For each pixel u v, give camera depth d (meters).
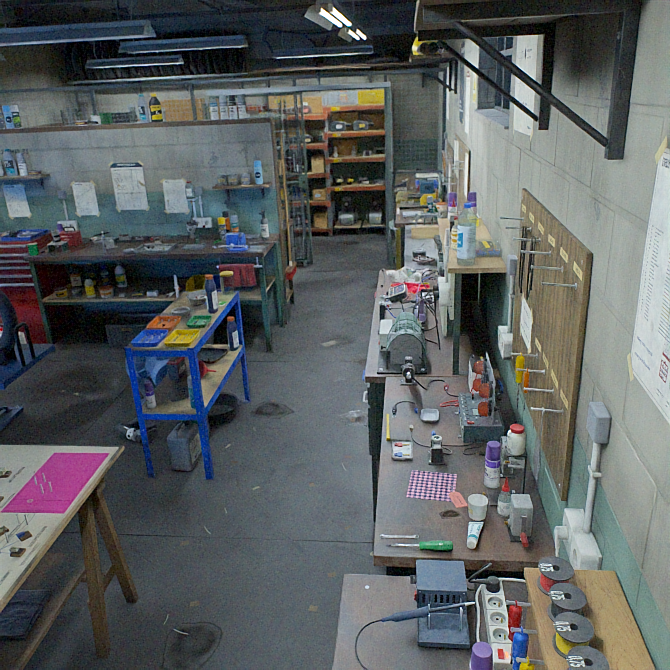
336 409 4.509
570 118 1.268
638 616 1.207
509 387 2.740
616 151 1.270
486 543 1.889
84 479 2.432
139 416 3.670
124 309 6.232
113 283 5.931
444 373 3.015
